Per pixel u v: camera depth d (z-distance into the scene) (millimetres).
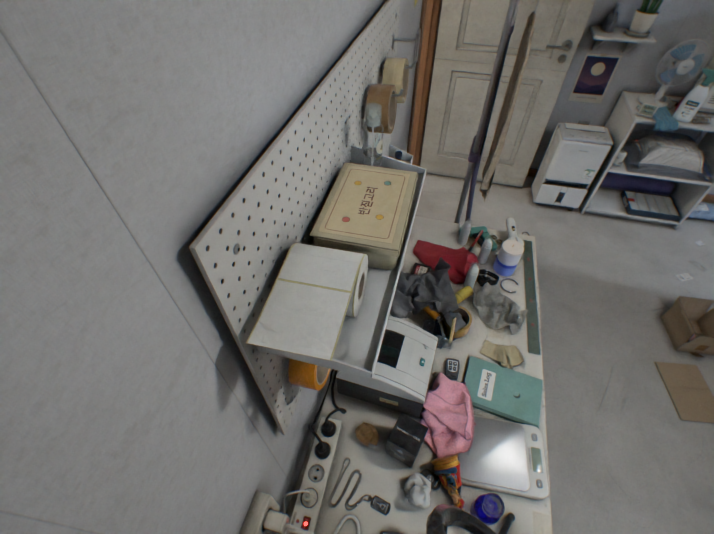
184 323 376
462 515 593
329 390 1059
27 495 246
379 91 793
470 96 2511
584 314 2134
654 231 2600
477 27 2216
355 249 585
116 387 303
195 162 344
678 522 1480
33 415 239
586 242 2522
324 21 571
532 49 2227
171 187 320
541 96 2399
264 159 430
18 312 218
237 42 370
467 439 939
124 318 297
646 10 2046
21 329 221
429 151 2881
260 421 640
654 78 2342
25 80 198
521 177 2847
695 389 1840
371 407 1028
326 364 496
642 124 2550
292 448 884
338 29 637
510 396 1040
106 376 291
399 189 667
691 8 2065
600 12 2175
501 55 1234
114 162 261
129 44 254
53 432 255
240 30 371
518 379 1073
